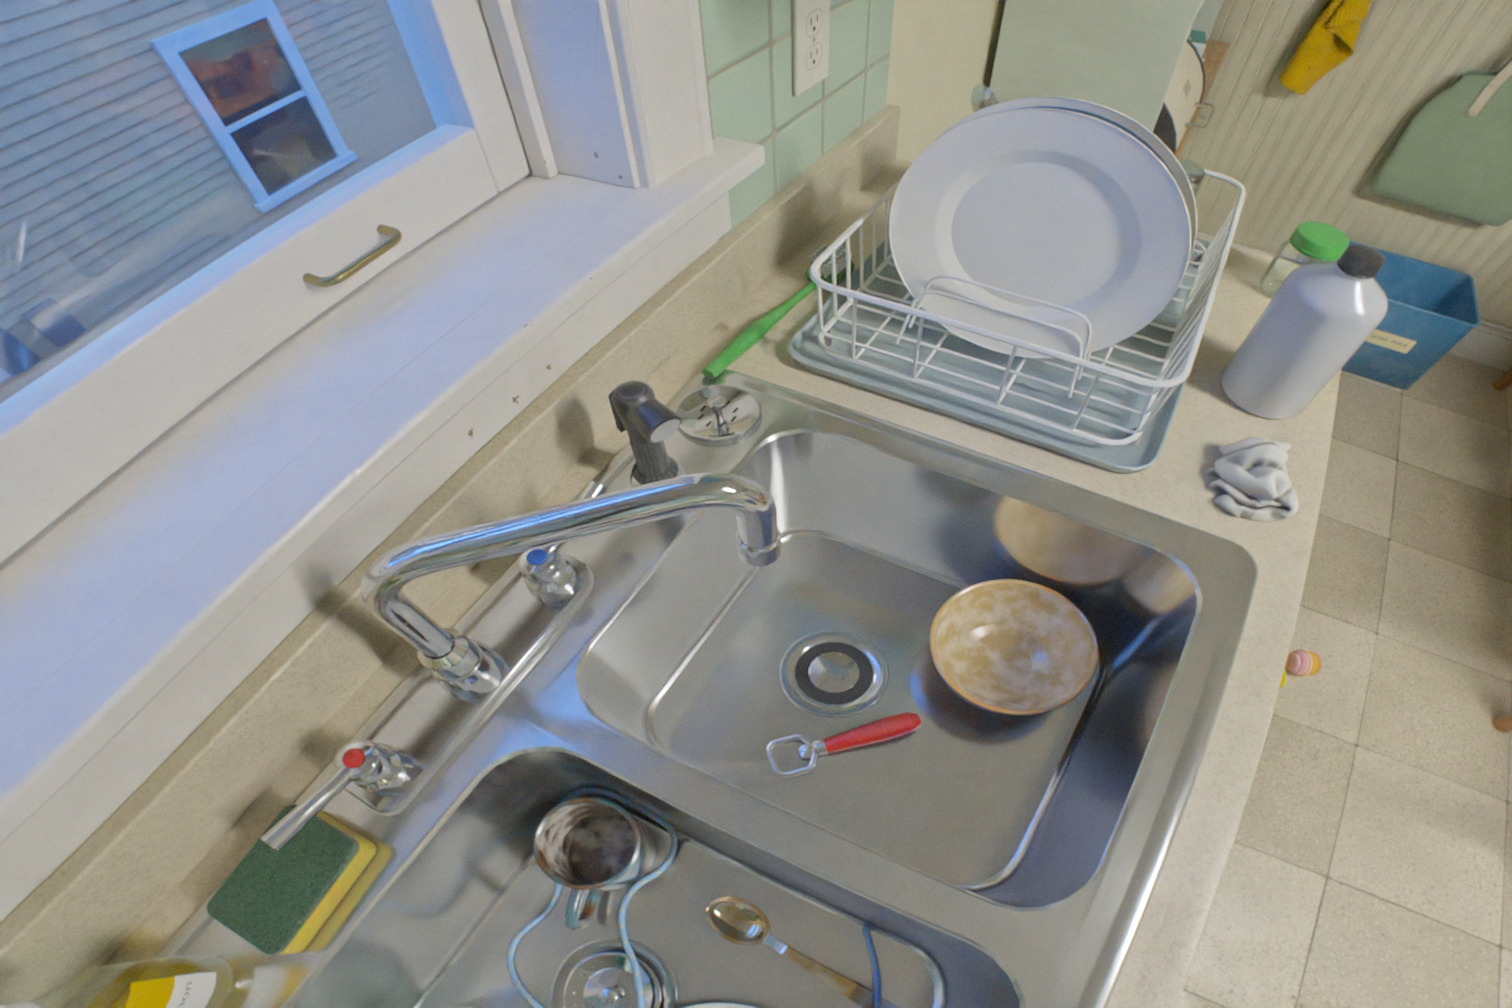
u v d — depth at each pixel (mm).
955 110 1206
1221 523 628
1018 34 1146
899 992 556
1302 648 1459
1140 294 635
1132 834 471
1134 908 439
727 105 647
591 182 614
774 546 426
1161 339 771
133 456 435
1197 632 563
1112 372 582
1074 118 565
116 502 415
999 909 446
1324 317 581
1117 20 1055
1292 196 1908
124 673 344
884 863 469
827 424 708
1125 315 653
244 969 425
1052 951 428
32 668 346
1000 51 1185
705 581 720
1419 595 1519
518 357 505
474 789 510
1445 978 1063
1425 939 1101
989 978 458
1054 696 680
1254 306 810
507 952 577
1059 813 604
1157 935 431
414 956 523
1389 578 1551
